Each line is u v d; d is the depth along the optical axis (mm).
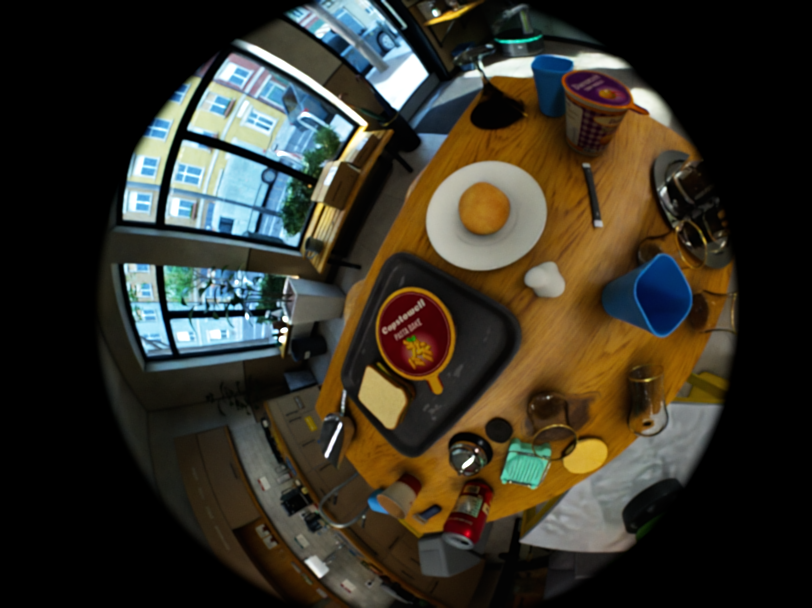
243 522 507
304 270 1702
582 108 83
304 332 2101
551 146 175
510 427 218
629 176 115
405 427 327
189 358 1059
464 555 476
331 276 2025
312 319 1651
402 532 1028
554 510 195
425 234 303
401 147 1510
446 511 273
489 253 235
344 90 783
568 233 183
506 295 234
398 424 308
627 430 122
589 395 166
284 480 1173
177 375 884
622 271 144
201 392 1202
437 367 231
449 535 147
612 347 153
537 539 190
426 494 304
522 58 654
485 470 238
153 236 406
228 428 1211
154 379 624
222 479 709
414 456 294
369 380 333
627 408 129
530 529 217
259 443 1422
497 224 209
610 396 148
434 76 1109
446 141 273
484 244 243
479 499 197
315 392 2109
